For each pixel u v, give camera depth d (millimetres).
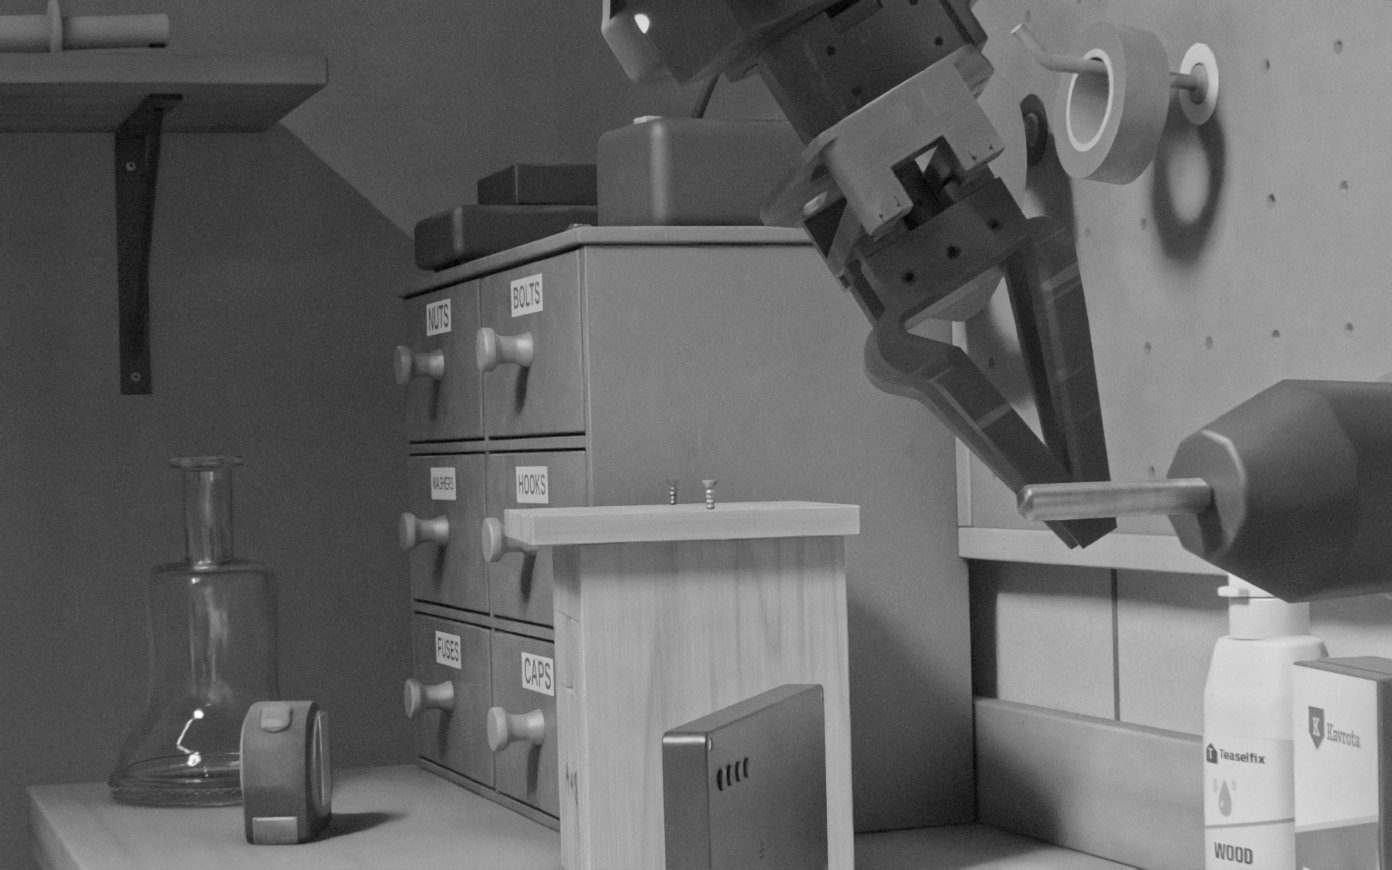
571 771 1166
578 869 1149
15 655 1947
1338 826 856
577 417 1273
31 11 1954
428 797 1484
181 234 1987
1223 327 1067
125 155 1970
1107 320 1162
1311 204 1001
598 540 1093
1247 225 1046
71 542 1960
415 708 1524
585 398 1263
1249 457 485
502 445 1414
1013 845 1244
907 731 1307
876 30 669
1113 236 1154
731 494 1279
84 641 1962
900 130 607
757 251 1285
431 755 1592
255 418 2004
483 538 1351
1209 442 492
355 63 2030
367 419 2030
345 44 2027
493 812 1415
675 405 1271
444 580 1546
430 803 1458
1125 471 1150
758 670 1114
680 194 1317
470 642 1490
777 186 649
